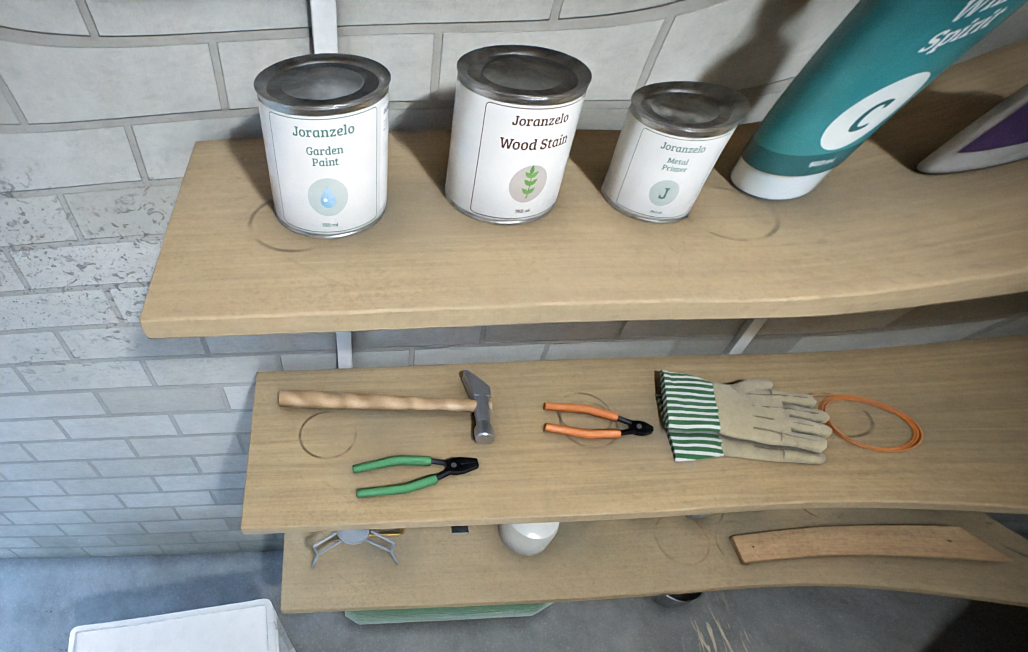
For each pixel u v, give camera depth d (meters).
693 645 1.359
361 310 0.406
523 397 0.835
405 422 0.812
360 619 1.328
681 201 0.447
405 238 0.456
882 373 0.847
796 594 1.428
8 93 0.533
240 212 0.484
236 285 0.425
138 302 0.770
